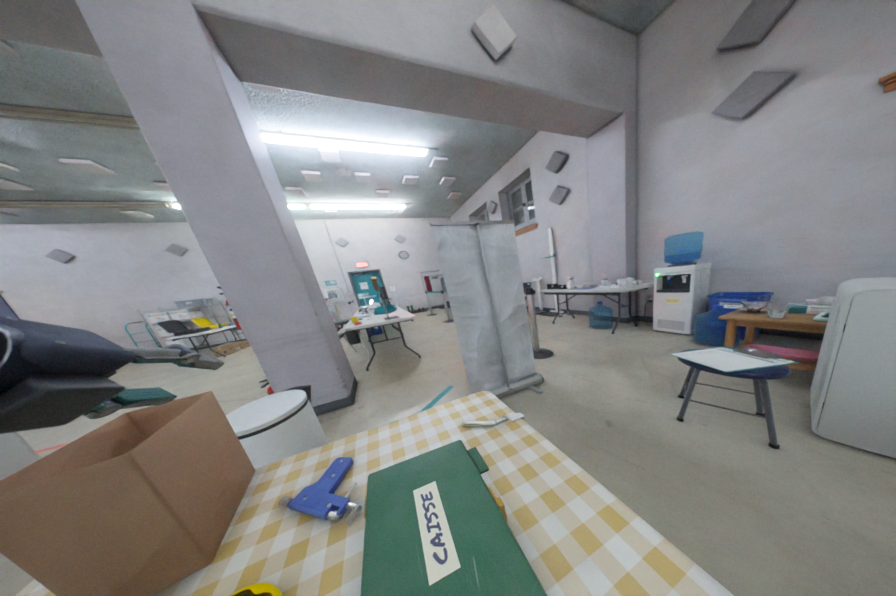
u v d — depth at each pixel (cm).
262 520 30.7
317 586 22.9
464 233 126.3
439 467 29.0
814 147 151.7
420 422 48.1
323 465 39.4
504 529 21.0
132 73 102.1
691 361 100.0
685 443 94.6
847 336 76.8
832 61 138.7
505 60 167.8
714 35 174.4
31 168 279.1
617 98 216.2
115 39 98.8
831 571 53.6
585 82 198.9
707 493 74.2
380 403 162.5
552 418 121.5
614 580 20.5
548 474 31.9
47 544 19.9
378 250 655.6
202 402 33.3
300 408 88.0
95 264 452.7
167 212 440.3
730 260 201.2
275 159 323.5
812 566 54.8
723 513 68.0
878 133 133.1
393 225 660.2
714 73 179.5
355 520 29.0
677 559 21.3
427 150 336.0
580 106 207.9
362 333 460.0
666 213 231.8
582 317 345.8
